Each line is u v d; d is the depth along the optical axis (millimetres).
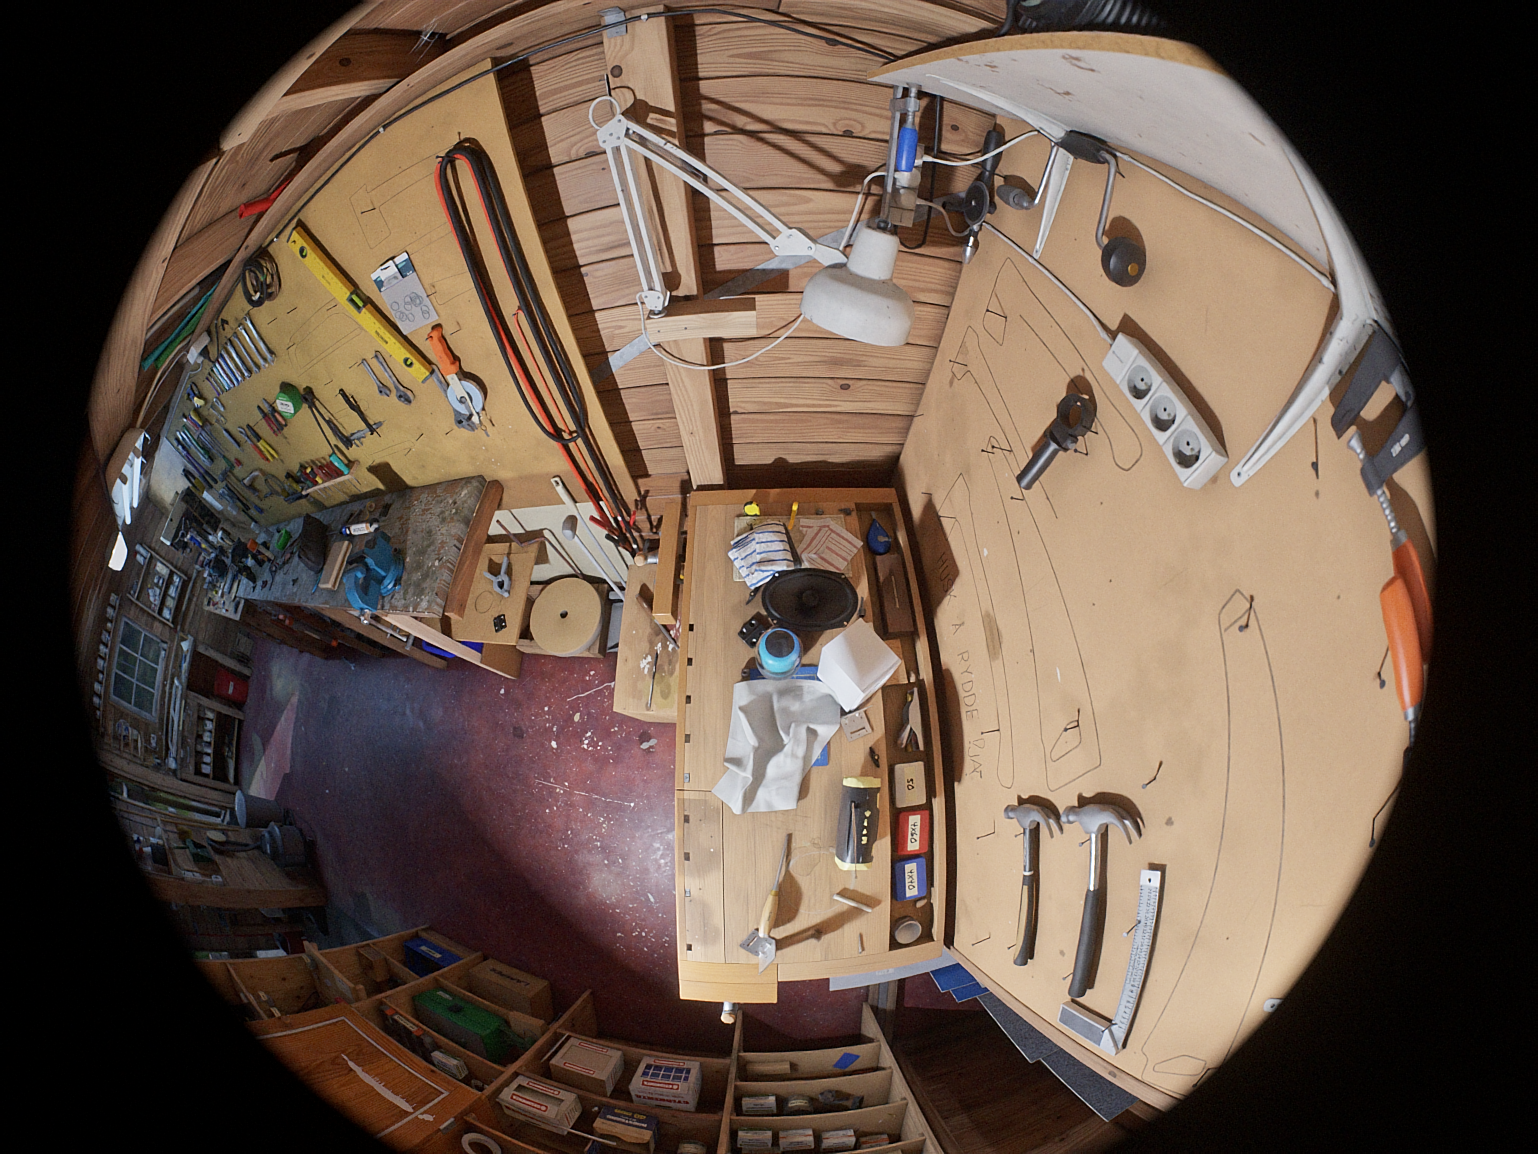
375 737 1503
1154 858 192
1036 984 263
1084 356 355
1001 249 455
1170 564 263
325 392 613
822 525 1095
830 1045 813
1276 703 100
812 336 839
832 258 425
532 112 290
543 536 1468
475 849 1283
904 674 924
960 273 633
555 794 1457
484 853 1280
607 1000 948
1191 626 228
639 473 1289
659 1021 904
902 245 589
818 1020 905
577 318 755
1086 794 352
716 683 915
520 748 1552
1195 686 212
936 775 782
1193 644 223
